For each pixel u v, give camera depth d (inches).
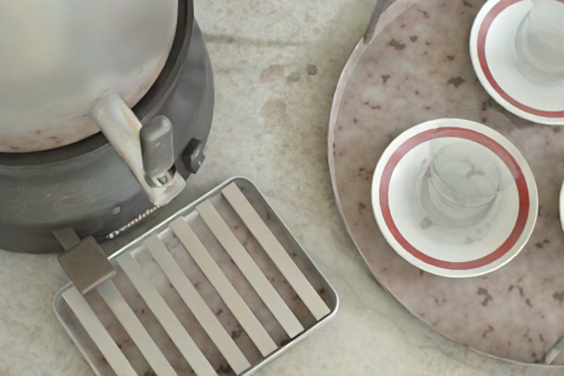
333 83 34.39
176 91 30.93
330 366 31.73
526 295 32.42
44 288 32.08
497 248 32.34
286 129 33.87
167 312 31.42
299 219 33.02
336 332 32.04
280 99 34.16
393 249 32.69
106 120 26.71
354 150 33.58
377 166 32.74
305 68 34.51
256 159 33.54
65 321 31.67
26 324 31.74
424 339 32.07
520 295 32.41
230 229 32.76
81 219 30.68
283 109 34.07
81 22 23.64
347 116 33.91
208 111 32.71
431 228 32.77
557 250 32.88
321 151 33.70
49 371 31.35
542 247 32.89
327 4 35.21
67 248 30.66
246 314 31.50
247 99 34.12
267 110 34.03
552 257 32.80
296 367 31.68
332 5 35.21
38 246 31.47
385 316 32.24
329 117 33.26
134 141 26.49
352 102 34.05
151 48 27.03
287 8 35.11
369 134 33.76
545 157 33.76
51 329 31.73
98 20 23.95
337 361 31.78
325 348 31.88
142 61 26.99
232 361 31.07
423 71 34.46
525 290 32.47
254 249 32.61
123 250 31.97
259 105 34.07
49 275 32.21
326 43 34.80
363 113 33.96
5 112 25.86
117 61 25.81
